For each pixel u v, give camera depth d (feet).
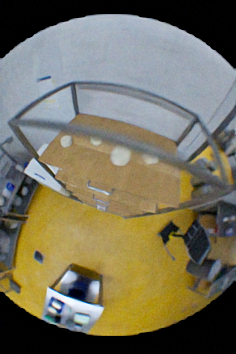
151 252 4.707
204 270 2.381
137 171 1.599
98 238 4.959
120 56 0.983
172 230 4.979
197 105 1.282
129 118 2.320
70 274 3.150
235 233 2.578
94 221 5.396
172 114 1.776
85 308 1.185
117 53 0.929
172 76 1.041
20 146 4.826
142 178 1.550
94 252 4.537
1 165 3.616
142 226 5.480
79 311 1.040
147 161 1.662
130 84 1.517
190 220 5.746
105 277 3.798
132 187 1.465
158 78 1.201
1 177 3.436
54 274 3.379
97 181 1.455
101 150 1.723
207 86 0.803
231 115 0.868
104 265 4.199
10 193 3.350
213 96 0.884
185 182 7.242
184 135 1.808
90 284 2.999
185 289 2.816
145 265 4.282
